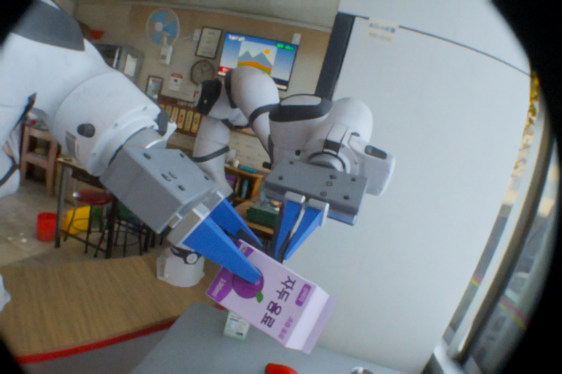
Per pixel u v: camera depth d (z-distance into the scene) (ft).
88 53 0.693
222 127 2.731
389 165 1.084
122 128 0.683
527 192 1.907
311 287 0.703
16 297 1.982
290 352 2.049
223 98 2.371
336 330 2.372
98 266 2.881
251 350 1.965
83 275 2.637
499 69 1.814
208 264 3.695
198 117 8.896
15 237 6.006
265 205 5.949
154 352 1.686
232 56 8.056
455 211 2.035
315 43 7.933
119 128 0.676
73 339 1.840
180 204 0.600
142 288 2.759
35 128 9.037
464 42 1.852
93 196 6.585
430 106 1.980
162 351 1.715
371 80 2.050
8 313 1.773
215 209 0.918
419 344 2.225
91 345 1.940
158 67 9.102
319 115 1.334
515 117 1.834
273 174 1.112
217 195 0.907
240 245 0.749
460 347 2.176
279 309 0.688
